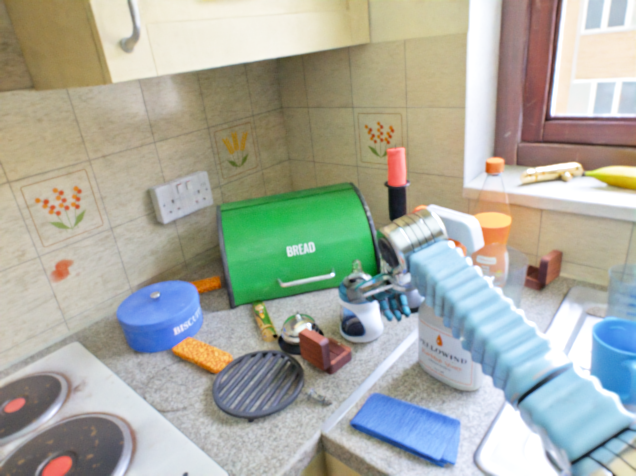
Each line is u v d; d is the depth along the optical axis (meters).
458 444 0.557
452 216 0.572
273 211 0.989
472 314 0.430
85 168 0.884
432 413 0.600
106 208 0.932
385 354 0.743
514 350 0.396
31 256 0.841
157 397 0.716
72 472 0.585
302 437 0.608
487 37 0.913
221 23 0.695
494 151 1.060
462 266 0.472
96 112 0.879
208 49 0.687
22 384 0.768
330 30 0.885
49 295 0.880
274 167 1.275
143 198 0.991
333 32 0.892
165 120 0.993
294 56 1.153
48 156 0.829
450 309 0.452
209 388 0.721
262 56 0.769
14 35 0.754
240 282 0.923
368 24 0.971
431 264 0.479
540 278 0.839
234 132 1.144
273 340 0.815
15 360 0.854
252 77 1.152
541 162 0.996
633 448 0.302
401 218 0.535
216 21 0.688
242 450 0.600
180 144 1.034
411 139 1.014
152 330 0.804
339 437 0.600
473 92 0.912
